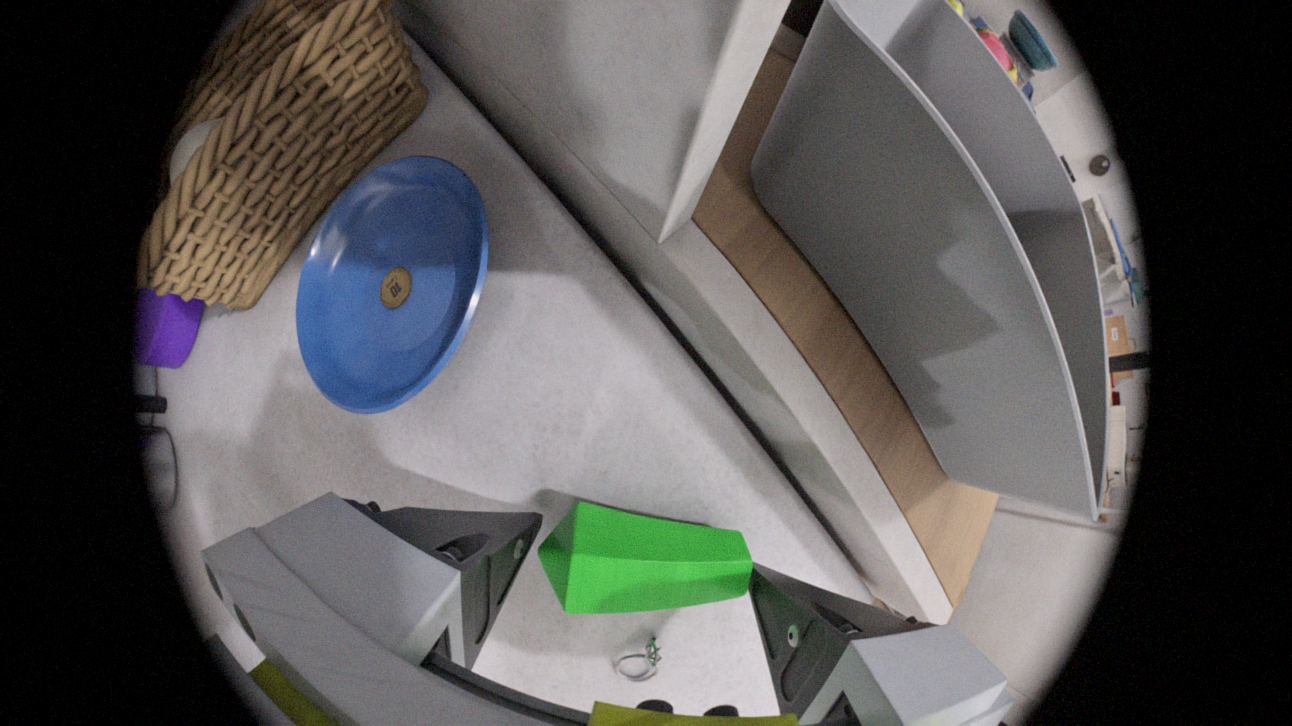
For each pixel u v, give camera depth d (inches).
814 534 4.87
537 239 5.13
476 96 5.66
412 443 4.27
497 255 4.99
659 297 5.19
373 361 4.07
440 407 4.44
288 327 4.13
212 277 2.71
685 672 4.14
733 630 4.39
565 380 4.80
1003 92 3.61
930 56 4.61
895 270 2.84
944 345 2.74
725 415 5.04
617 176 3.52
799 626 2.41
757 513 4.82
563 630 4.07
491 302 4.85
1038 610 17.54
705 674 4.17
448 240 4.69
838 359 4.03
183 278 2.12
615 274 5.23
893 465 3.89
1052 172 3.48
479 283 3.83
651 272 4.74
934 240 2.19
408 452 4.23
